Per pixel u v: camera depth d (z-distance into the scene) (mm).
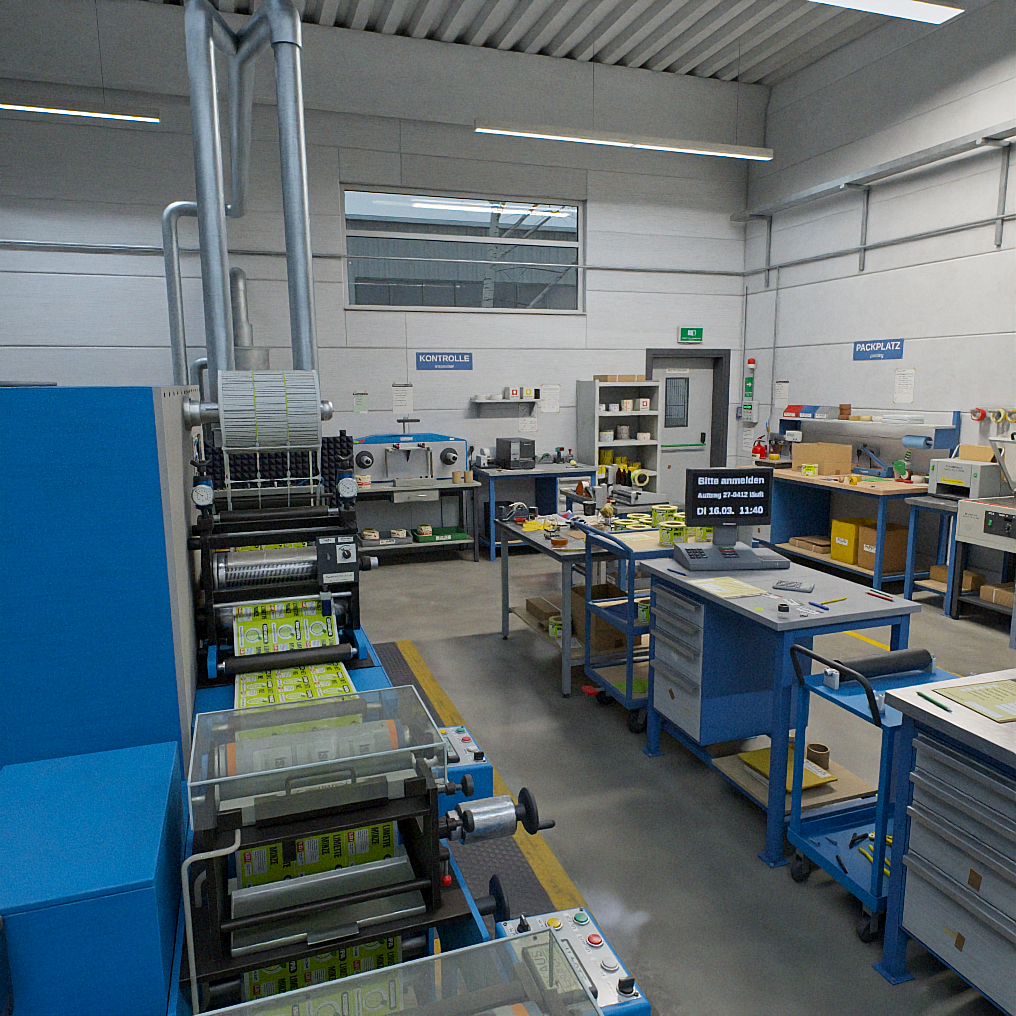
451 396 8065
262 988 1621
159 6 6400
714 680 3276
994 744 1906
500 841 3037
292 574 2612
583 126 7788
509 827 1639
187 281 7094
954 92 6255
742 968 2378
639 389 8722
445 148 7663
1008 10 5788
